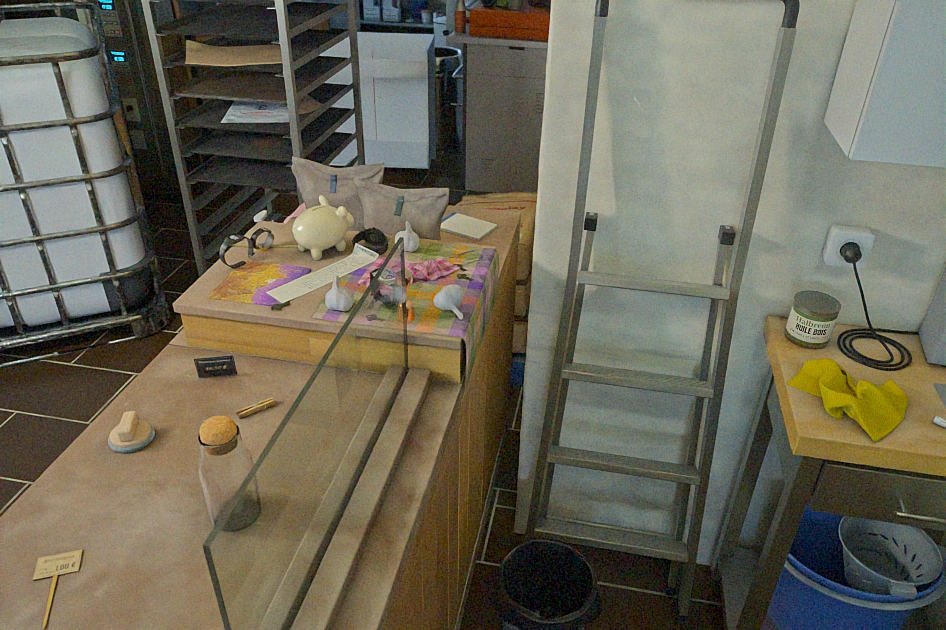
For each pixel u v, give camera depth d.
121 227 2.859
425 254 1.685
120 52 3.899
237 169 2.627
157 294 3.200
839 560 1.931
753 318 1.737
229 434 1.059
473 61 3.839
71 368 2.940
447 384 1.456
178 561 1.085
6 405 2.740
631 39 1.463
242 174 2.588
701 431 1.939
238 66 2.325
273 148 2.538
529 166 4.082
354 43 2.757
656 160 1.582
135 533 1.127
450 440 1.403
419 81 4.738
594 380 1.722
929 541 1.734
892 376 1.510
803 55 1.419
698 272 1.702
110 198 2.820
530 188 4.150
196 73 4.594
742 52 1.438
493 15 3.722
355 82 2.836
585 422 1.997
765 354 1.781
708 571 2.173
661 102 1.517
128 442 1.271
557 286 1.791
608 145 1.585
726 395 1.866
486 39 3.756
